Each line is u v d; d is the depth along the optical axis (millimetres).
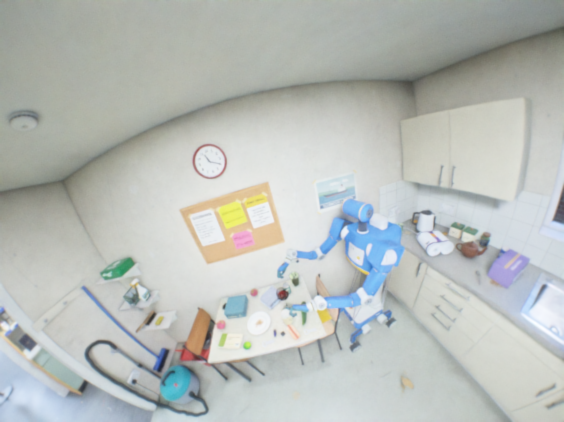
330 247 1230
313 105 988
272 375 1104
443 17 267
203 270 1266
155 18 224
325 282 1539
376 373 879
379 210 1361
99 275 977
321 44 524
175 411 763
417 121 931
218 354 842
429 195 1251
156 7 195
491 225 697
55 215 702
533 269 368
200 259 1227
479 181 613
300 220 1255
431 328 913
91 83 299
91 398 683
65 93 257
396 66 745
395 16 329
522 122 291
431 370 698
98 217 960
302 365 1141
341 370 1004
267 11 316
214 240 1177
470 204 852
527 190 418
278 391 957
